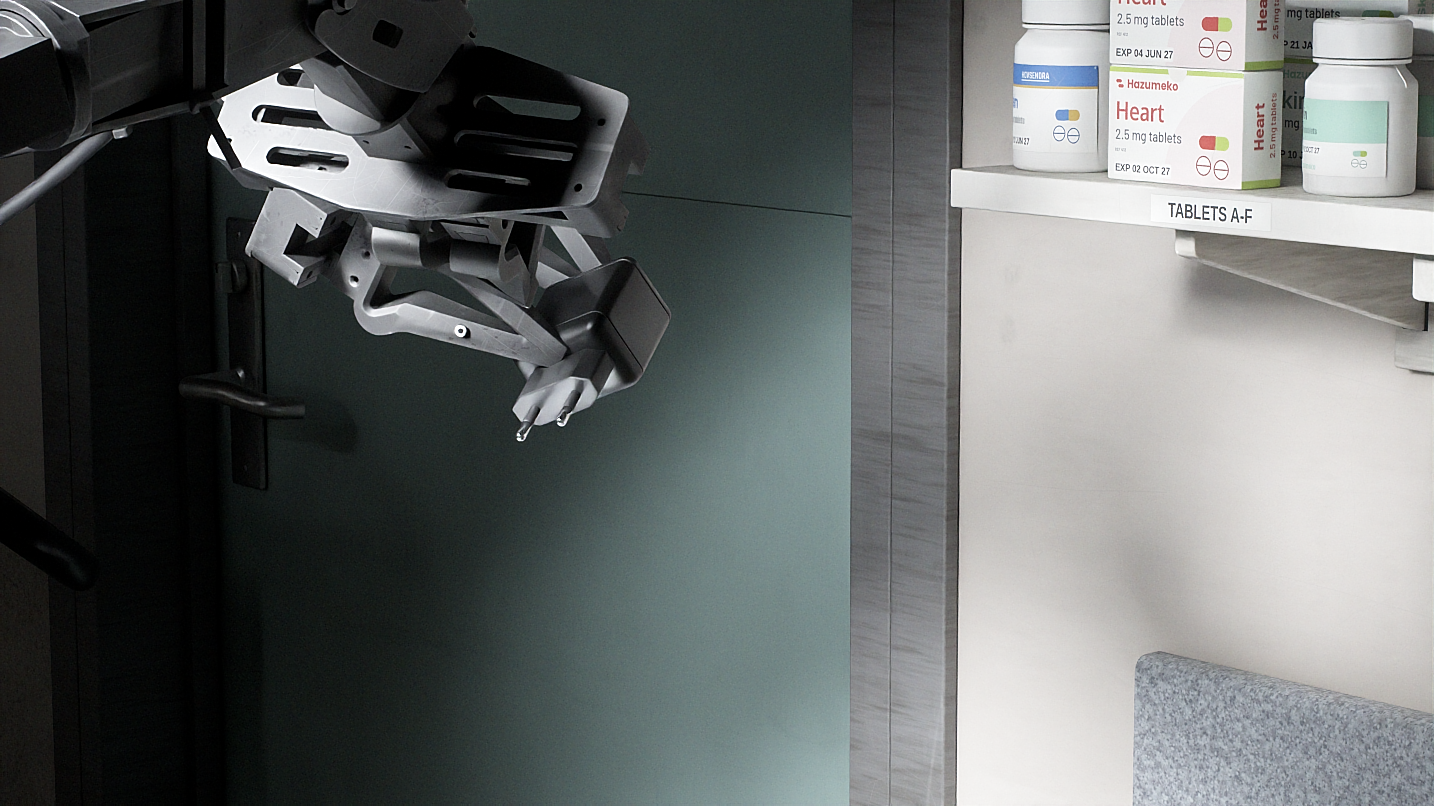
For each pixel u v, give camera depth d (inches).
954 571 73.73
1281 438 66.31
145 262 102.73
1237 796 67.02
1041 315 71.09
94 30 37.25
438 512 95.64
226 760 106.13
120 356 102.54
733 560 85.66
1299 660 66.54
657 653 88.48
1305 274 60.20
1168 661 68.41
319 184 43.69
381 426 97.44
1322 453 65.54
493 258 44.28
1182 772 68.11
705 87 84.60
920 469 73.79
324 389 99.57
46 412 104.27
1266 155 57.18
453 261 44.56
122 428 102.89
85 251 101.38
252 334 101.84
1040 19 60.38
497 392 92.83
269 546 102.85
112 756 104.02
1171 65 57.87
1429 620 63.93
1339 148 55.49
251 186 45.18
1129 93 58.72
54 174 51.73
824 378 82.23
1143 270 68.70
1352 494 65.07
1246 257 59.08
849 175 80.78
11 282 106.14
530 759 93.40
